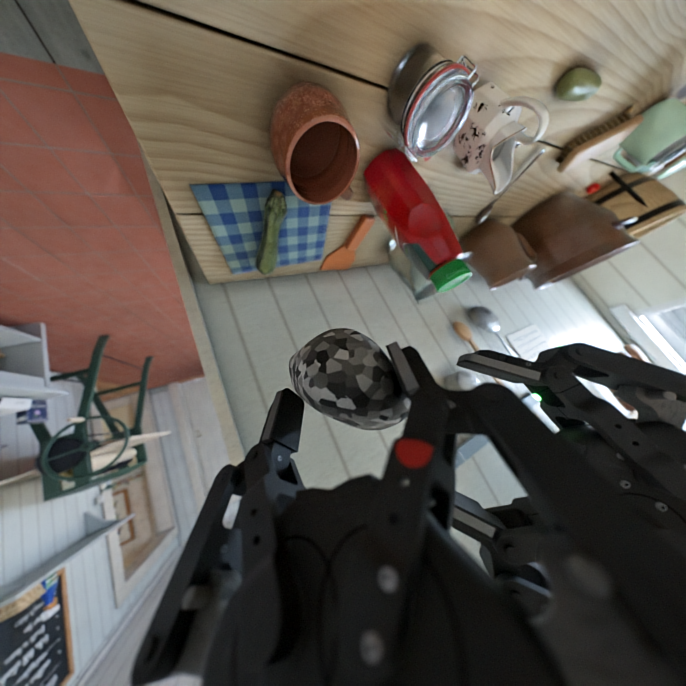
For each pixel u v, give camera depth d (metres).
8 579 1.097
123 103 0.176
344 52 0.196
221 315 0.407
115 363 1.976
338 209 0.364
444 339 0.575
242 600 0.050
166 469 2.740
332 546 0.056
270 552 0.057
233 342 0.395
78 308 1.230
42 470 1.183
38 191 0.715
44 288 1.041
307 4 0.165
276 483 0.082
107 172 0.735
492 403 0.061
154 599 1.741
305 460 0.357
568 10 0.228
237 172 0.255
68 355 1.603
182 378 3.103
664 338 0.865
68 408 1.748
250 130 0.223
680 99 0.428
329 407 0.103
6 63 0.496
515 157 0.407
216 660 0.051
